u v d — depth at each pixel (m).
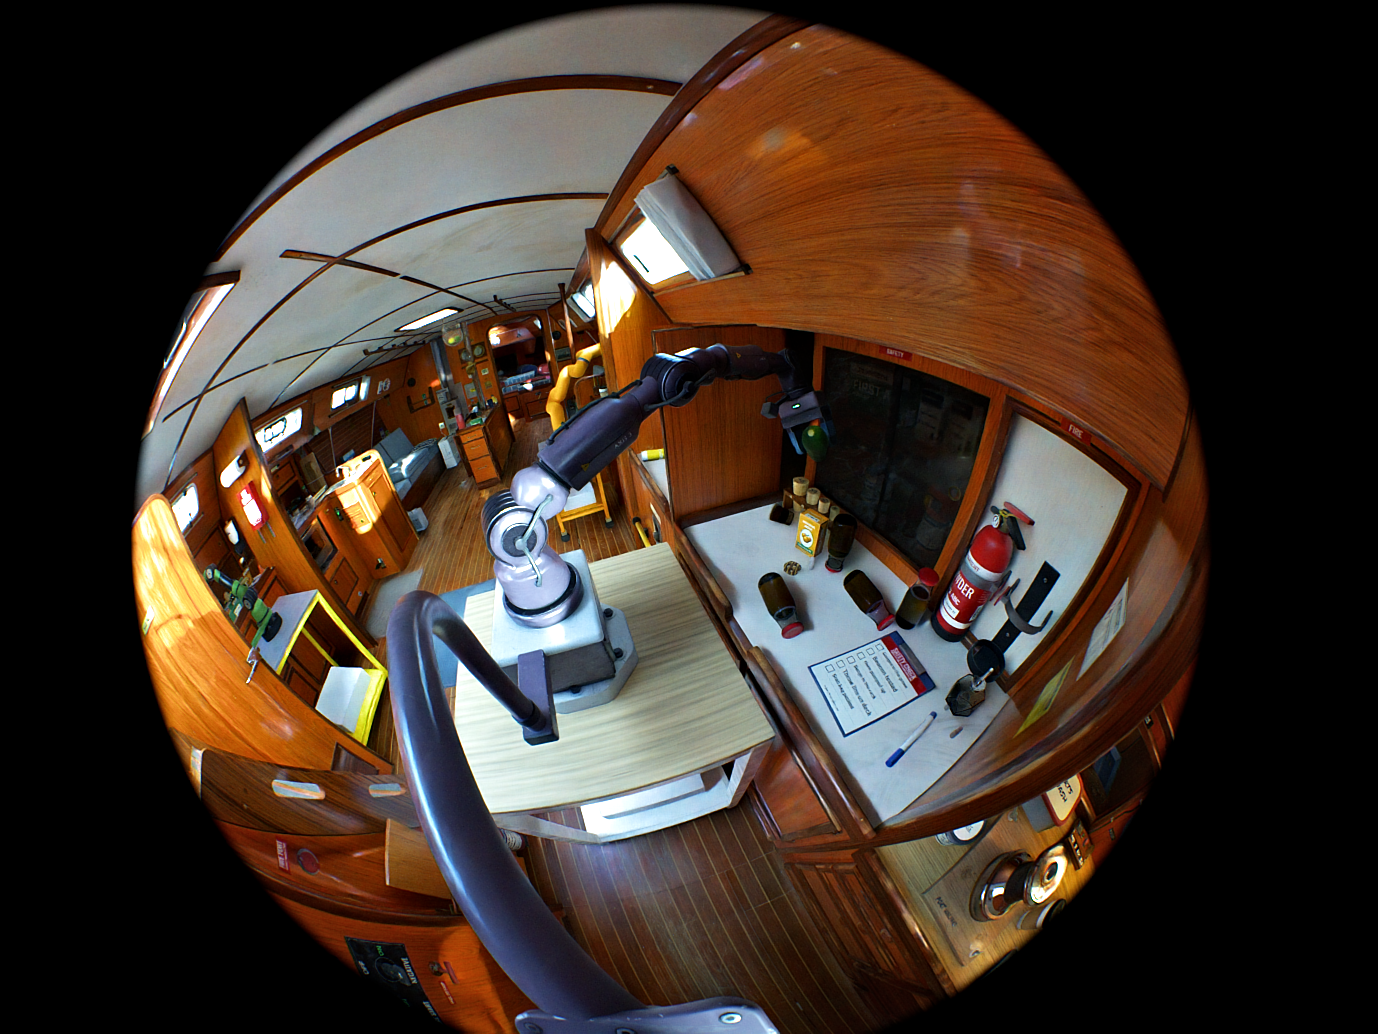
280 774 0.171
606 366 1.187
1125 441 0.086
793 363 0.578
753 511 0.980
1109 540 0.175
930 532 0.673
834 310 0.438
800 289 0.462
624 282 1.018
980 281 0.169
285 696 0.558
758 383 0.790
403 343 2.512
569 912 0.646
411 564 2.441
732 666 0.573
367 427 3.269
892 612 0.628
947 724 0.403
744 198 0.341
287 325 0.447
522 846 0.803
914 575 0.650
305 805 0.188
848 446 0.882
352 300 0.706
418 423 3.912
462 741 0.461
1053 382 0.161
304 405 1.516
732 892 0.718
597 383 2.614
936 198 0.125
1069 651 0.210
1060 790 0.156
